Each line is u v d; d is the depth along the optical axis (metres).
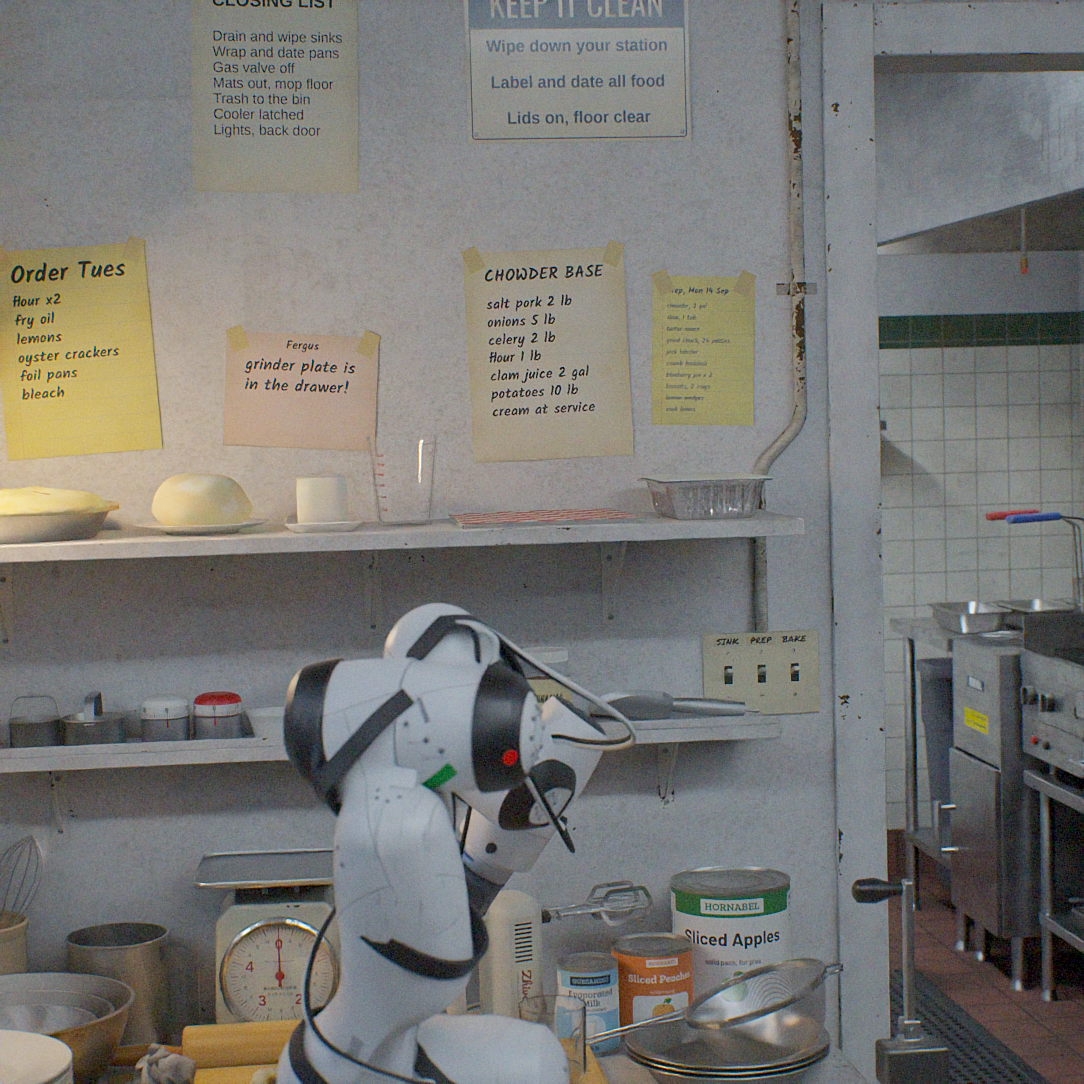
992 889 5.788
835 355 2.963
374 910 1.776
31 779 2.885
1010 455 7.194
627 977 2.770
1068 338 7.192
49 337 2.851
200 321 2.873
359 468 2.910
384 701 1.801
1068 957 6.134
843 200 2.951
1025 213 5.851
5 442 2.854
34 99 2.831
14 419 2.852
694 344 2.950
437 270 2.905
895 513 7.161
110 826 2.901
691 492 2.731
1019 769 5.743
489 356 2.919
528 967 2.794
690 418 2.956
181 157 2.857
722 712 2.918
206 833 2.917
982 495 7.191
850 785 3.004
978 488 7.188
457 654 1.887
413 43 2.883
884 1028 3.031
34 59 2.828
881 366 7.124
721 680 2.980
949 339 7.145
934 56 2.974
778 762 3.002
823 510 2.987
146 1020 2.776
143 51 2.843
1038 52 2.970
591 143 2.918
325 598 2.916
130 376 2.866
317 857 2.888
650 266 2.938
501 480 2.933
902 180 5.460
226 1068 2.643
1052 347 7.187
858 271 2.960
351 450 2.907
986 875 5.835
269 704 2.916
